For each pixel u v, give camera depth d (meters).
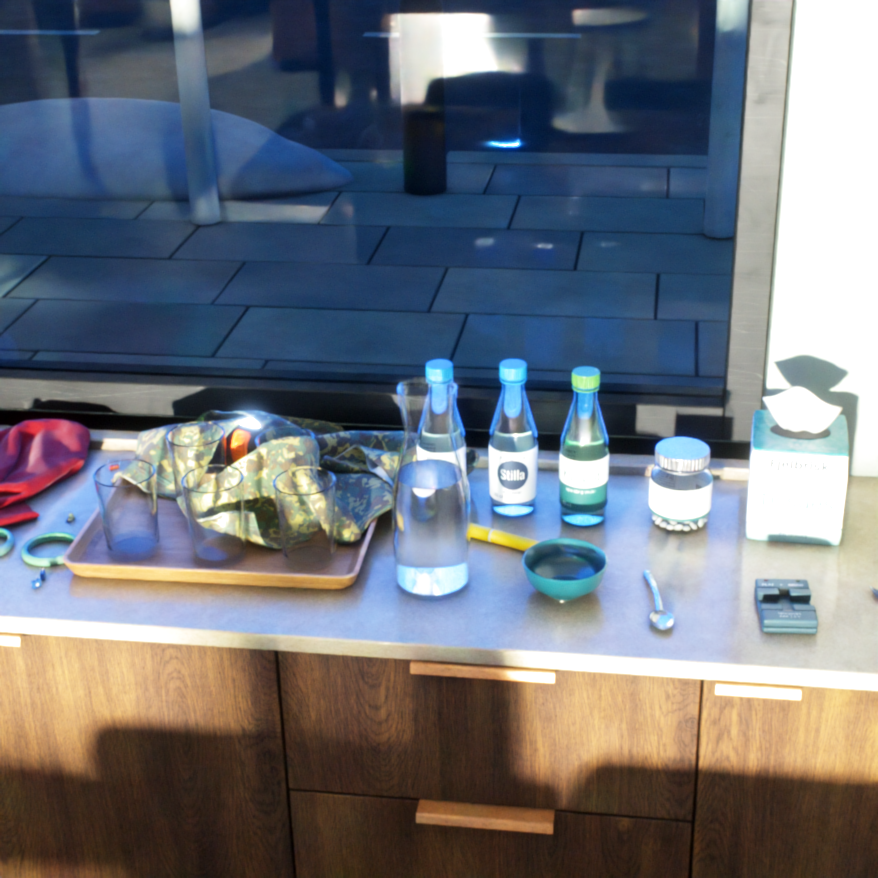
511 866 1.809
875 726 1.645
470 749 1.741
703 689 1.659
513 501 1.898
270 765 1.796
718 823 1.734
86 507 1.966
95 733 1.815
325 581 1.753
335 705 1.743
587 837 1.772
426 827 1.802
